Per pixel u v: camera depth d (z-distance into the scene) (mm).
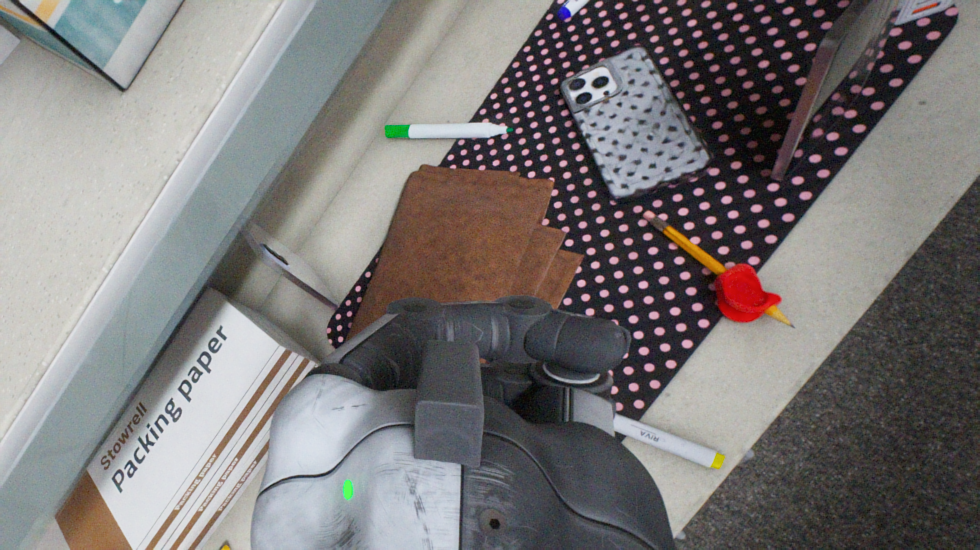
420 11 588
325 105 573
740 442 373
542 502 119
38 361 159
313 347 611
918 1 372
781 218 395
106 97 184
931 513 831
